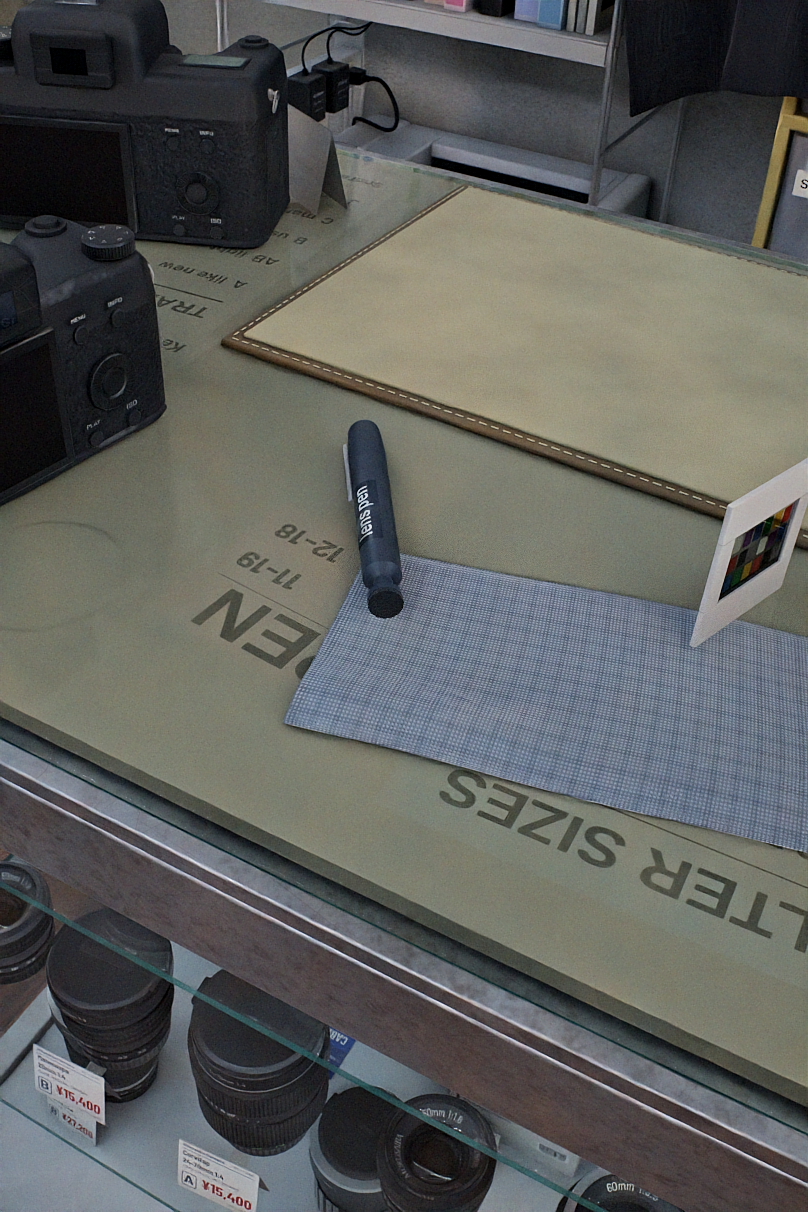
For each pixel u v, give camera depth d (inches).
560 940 11.24
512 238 22.64
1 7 85.33
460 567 15.19
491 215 23.44
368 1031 12.03
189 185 21.41
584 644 14.21
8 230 22.70
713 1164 10.35
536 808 12.44
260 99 20.67
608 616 14.58
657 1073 10.28
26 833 13.33
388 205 24.26
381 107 69.61
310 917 11.36
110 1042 27.23
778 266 22.86
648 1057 10.41
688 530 16.24
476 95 66.35
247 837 12.41
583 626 14.43
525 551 15.74
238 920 12.02
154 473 16.75
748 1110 10.04
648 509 16.57
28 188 21.80
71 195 21.78
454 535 15.94
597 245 22.57
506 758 12.75
